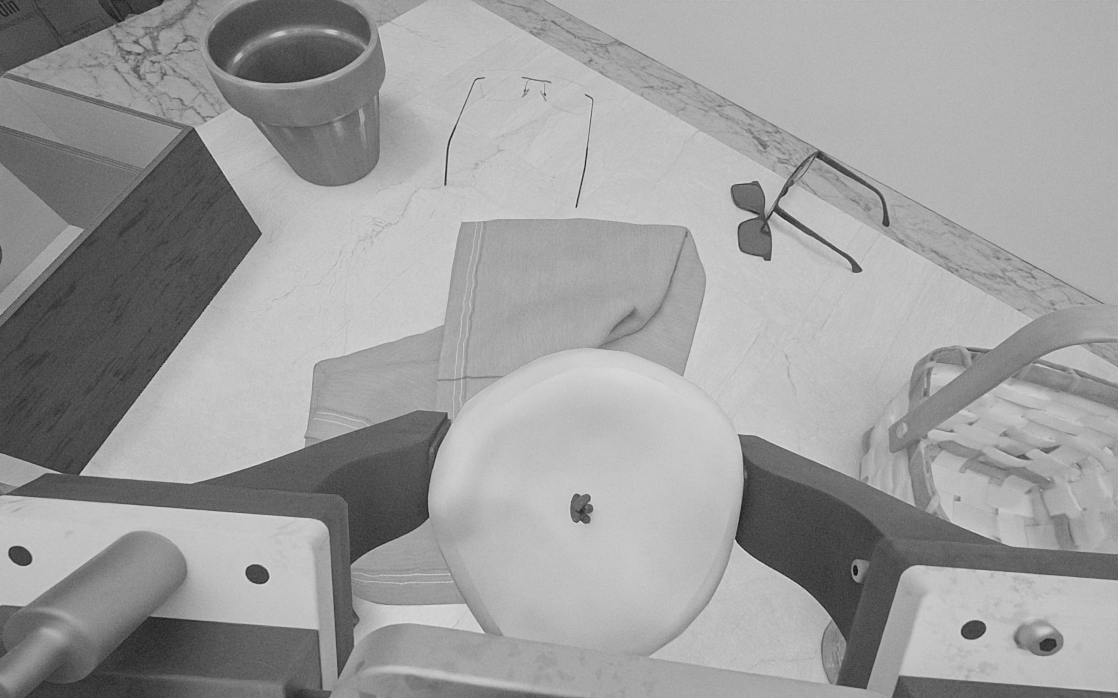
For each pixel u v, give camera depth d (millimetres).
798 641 362
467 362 402
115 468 381
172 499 66
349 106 433
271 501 67
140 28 614
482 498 115
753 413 440
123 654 59
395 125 568
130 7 1334
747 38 571
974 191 533
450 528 115
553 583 115
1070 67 427
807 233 508
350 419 379
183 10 636
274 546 61
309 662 62
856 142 573
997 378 255
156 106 557
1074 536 377
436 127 571
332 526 66
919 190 566
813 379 460
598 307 421
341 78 412
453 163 548
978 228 554
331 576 66
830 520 103
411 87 598
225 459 390
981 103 480
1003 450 401
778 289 503
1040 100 453
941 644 62
